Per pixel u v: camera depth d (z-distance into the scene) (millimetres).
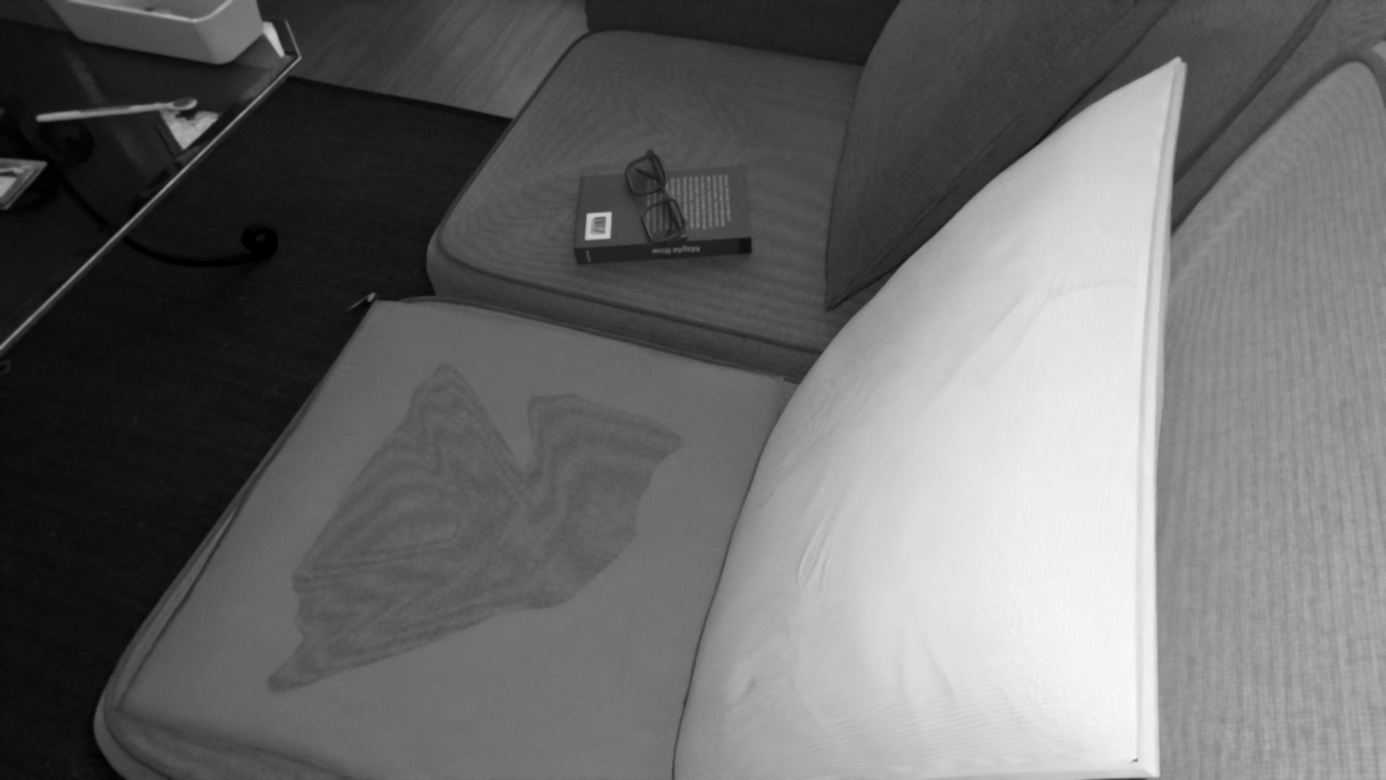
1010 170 509
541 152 1015
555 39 1916
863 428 449
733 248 888
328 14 2008
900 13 860
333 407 791
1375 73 403
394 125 1730
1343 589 286
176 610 689
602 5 1211
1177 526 357
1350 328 338
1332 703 270
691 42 1150
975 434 367
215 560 710
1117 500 319
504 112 1763
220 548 717
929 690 332
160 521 1215
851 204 792
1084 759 277
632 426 770
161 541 1196
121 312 1457
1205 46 557
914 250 789
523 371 815
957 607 326
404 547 701
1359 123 394
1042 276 406
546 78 1114
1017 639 300
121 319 1447
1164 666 329
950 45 684
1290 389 344
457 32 1945
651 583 674
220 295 1473
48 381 1373
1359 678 268
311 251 1530
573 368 816
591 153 1003
